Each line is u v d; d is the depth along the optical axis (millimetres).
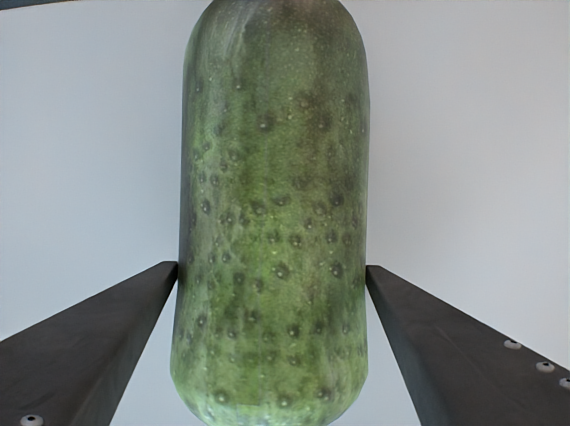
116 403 89
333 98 123
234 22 121
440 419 77
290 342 118
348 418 168
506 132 165
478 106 166
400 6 167
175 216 171
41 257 173
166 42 171
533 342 165
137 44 171
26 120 173
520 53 165
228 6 123
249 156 119
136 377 172
